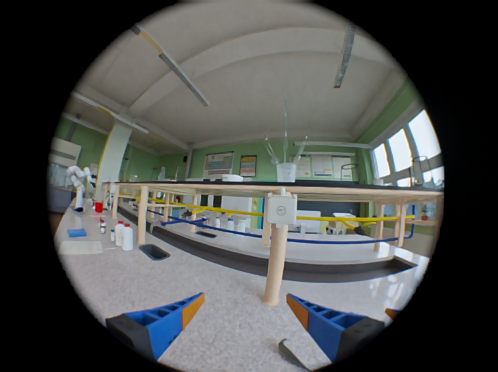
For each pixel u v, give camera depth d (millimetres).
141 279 302
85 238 328
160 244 681
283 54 1218
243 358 102
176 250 652
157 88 1646
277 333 178
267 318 239
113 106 1744
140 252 498
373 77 920
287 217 288
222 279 443
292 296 79
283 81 1794
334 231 1288
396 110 944
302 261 660
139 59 962
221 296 334
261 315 253
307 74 1508
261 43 960
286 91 2035
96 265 222
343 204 2779
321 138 3219
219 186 453
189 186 508
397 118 994
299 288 381
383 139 1692
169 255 563
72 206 622
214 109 2782
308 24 568
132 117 2357
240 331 189
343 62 717
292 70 1504
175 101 2368
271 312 264
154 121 3075
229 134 4055
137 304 181
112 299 139
